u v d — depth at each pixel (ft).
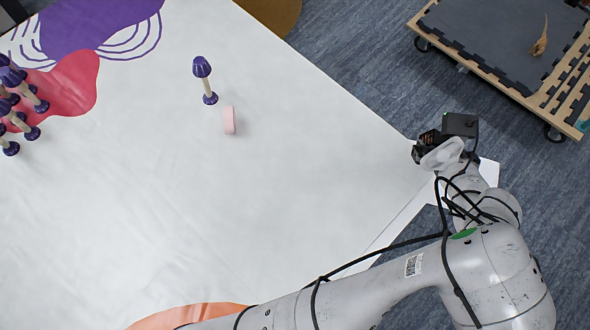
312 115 3.541
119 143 3.419
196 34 3.904
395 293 1.293
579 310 5.245
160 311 2.874
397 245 1.462
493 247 1.156
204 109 3.560
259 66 3.752
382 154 3.392
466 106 6.524
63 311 2.866
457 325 1.243
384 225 3.143
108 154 3.377
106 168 3.324
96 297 2.908
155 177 3.295
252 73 3.719
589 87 6.000
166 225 3.132
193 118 3.522
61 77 3.693
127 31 3.917
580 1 7.267
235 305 2.896
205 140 3.435
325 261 3.028
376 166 3.347
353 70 6.796
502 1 6.560
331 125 3.502
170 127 3.485
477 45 6.178
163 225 3.132
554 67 6.023
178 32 3.913
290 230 3.123
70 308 2.875
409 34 7.124
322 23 7.211
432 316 5.217
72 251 3.043
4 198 3.211
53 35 3.896
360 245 3.078
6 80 3.080
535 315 1.122
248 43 3.861
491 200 2.020
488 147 6.224
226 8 4.042
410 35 7.115
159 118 3.520
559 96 5.927
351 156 3.382
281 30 6.824
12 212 3.164
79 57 3.787
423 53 6.954
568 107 5.889
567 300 5.298
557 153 6.189
